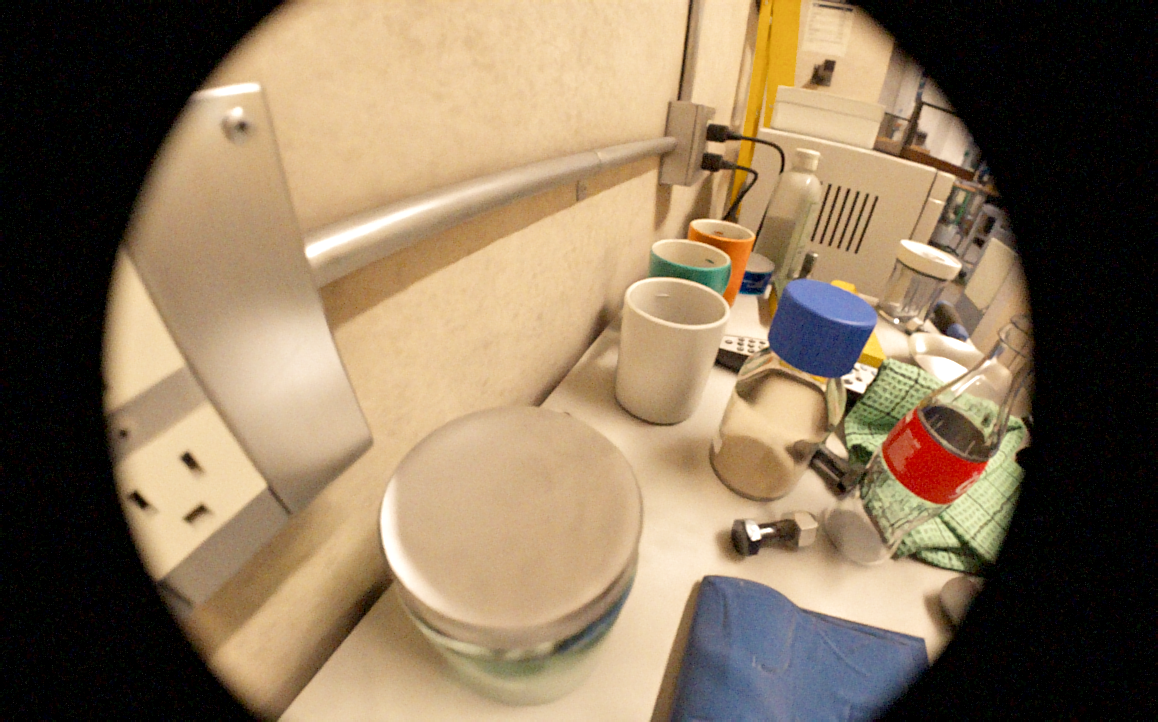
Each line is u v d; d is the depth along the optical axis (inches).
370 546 7.70
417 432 8.18
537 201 9.63
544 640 3.52
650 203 19.14
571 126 9.83
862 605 7.54
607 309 17.97
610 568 3.77
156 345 2.17
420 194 5.85
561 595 3.53
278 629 5.74
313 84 3.90
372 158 5.11
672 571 8.48
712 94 25.80
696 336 10.07
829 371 7.43
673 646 7.13
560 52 8.15
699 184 31.19
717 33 21.91
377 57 4.49
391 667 6.53
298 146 4.08
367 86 4.56
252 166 2.46
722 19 22.13
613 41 10.17
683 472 10.82
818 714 5.67
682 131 17.31
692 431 12.12
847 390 12.53
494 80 6.68
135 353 2.05
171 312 2.25
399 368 7.12
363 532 7.39
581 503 4.42
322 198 4.65
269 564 5.37
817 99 21.86
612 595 3.82
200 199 2.20
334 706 5.79
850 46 55.74
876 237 22.07
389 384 7.00
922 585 7.74
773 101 35.72
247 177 2.45
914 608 7.31
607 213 14.24
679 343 10.22
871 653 6.51
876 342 15.91
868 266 23.26
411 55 4.94
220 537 3.00
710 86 24.39
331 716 5.64
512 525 4.16
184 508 2.59
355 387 6.26
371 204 5.40
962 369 14.77
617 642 7.21
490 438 5.17
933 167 18.51
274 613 5.61
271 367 3.17
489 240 8.40
